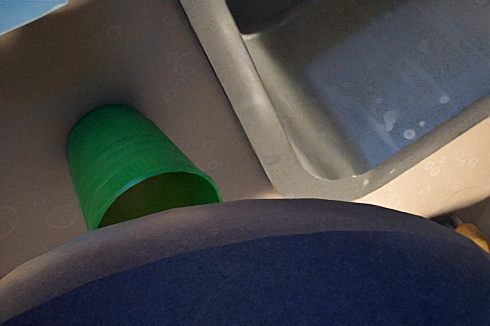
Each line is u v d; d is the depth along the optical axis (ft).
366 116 2.158
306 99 2.221
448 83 2.150
